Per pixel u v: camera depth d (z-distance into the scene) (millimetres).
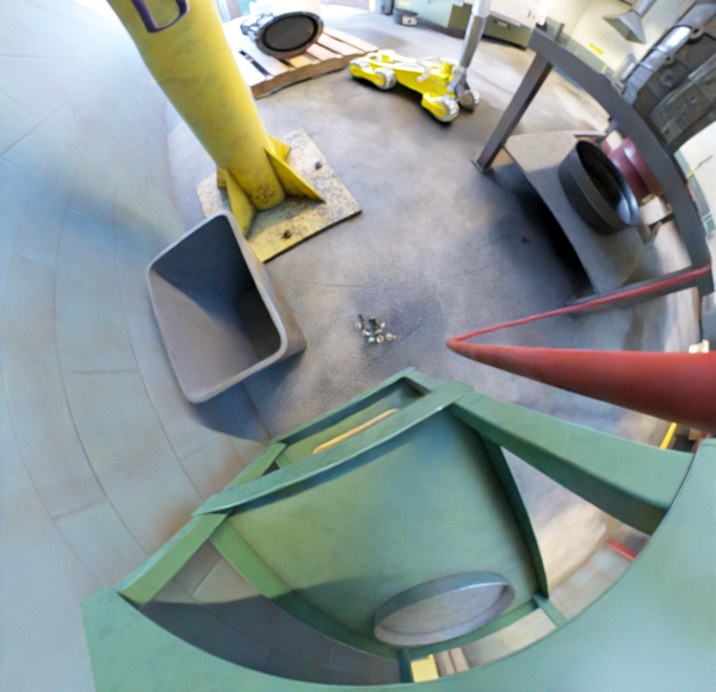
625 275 684
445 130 919
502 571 316
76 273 274
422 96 944
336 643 269
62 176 161
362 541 329
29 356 111
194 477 389
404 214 876
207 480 418
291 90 953
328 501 336
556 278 858
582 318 844
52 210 164
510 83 989
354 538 330
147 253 566
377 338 804
